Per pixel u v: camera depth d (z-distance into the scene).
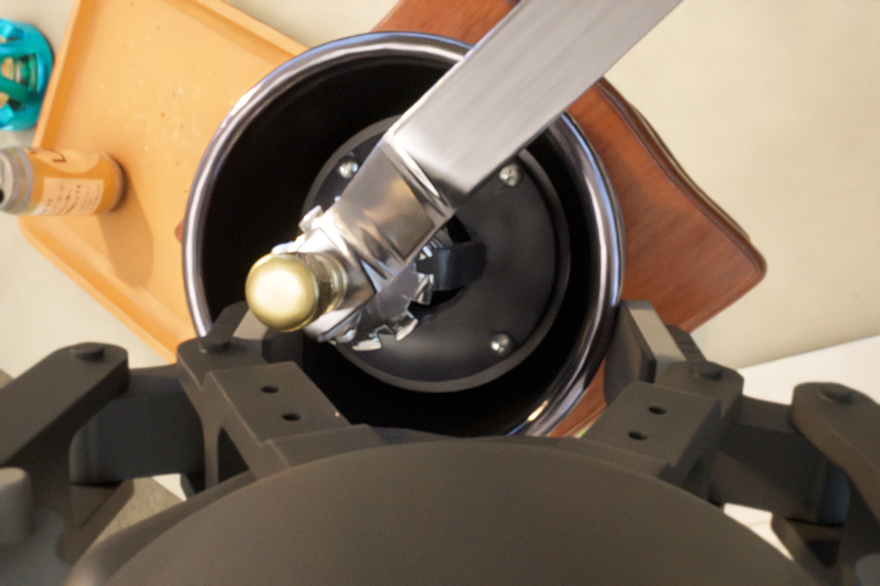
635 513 0.066
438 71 0.206
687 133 0.549
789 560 0.073
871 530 0.128
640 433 0.123
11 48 0.824
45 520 0.119
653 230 0.229
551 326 0.225
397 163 0.153
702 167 0.545
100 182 0.783
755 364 0.535
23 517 0.114
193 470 0.156
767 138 0.525
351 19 0.676
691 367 0.156
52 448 0.129
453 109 0.149
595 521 0.063
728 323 0.542
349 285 0.167
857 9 0.496
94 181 0.778
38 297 0.892
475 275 0.216
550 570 0.057
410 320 0.183
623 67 0.568
